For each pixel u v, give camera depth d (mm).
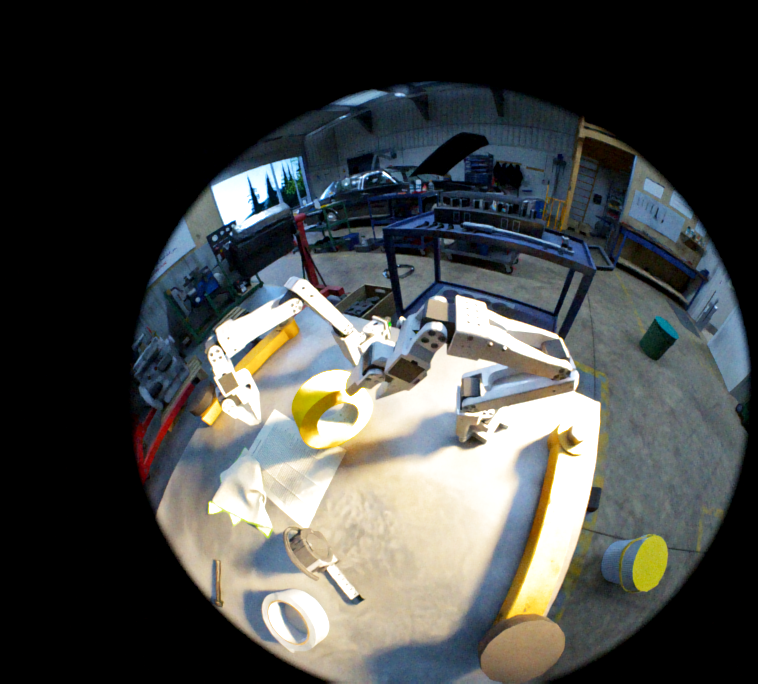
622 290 2181
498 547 266
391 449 363
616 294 2071
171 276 1172
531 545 241
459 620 198
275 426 385
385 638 175
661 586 431
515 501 306
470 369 460
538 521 262
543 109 2006
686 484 749
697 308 1909
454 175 5302
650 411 1100
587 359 1376
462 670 137
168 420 930
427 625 194
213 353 169
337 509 300
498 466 341
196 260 1481
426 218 893
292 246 1277
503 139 3526
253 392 253
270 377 466
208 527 231
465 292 1307
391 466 345
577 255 624
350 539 273
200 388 343
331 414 403
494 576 239
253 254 994
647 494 791
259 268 1113
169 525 188
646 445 964
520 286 1953
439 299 185
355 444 368
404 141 4444
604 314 1749
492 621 194
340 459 350
